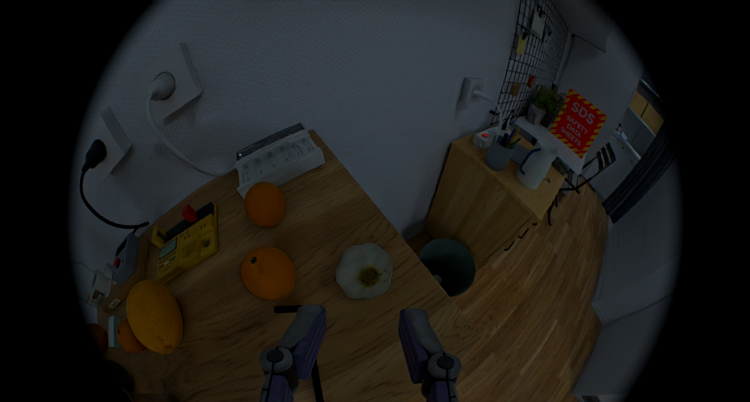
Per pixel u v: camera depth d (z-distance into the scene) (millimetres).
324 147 292
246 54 175
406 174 652
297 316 75
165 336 86
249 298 160
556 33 410
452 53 357
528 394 546
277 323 149
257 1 118
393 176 618
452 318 152
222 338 132
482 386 642
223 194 242
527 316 825
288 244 196
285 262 147
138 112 105
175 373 91
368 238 200
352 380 123
